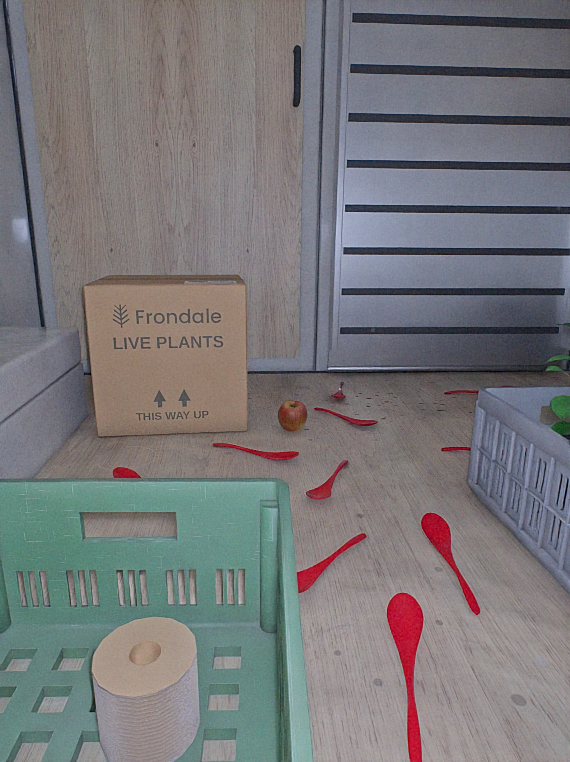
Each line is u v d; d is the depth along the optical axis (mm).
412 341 1482
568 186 1389
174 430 1039
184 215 1404
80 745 404
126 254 1423
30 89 1307
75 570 498
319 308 1500
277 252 1444
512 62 1300
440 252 1415
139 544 491
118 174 1367
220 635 505
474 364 1511
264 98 1337
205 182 1384
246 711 425
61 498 477
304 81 1337
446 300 1455
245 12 1283
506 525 699
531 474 650
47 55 1284
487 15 1268
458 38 1278
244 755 389
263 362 1534
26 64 1292
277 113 1348
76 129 1332
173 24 1281
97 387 996
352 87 1295
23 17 1264
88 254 1417
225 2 1274
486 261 1432
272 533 473
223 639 500
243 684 450
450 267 1431
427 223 1395
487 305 1466
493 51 1291
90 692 441
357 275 1422
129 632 414
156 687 364
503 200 1390
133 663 384
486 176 1371
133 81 1310
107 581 502
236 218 1413
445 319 1470
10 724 412
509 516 700
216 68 1312
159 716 367
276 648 487
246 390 1036
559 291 1463
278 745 395
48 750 391
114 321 967
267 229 1426
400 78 1295
